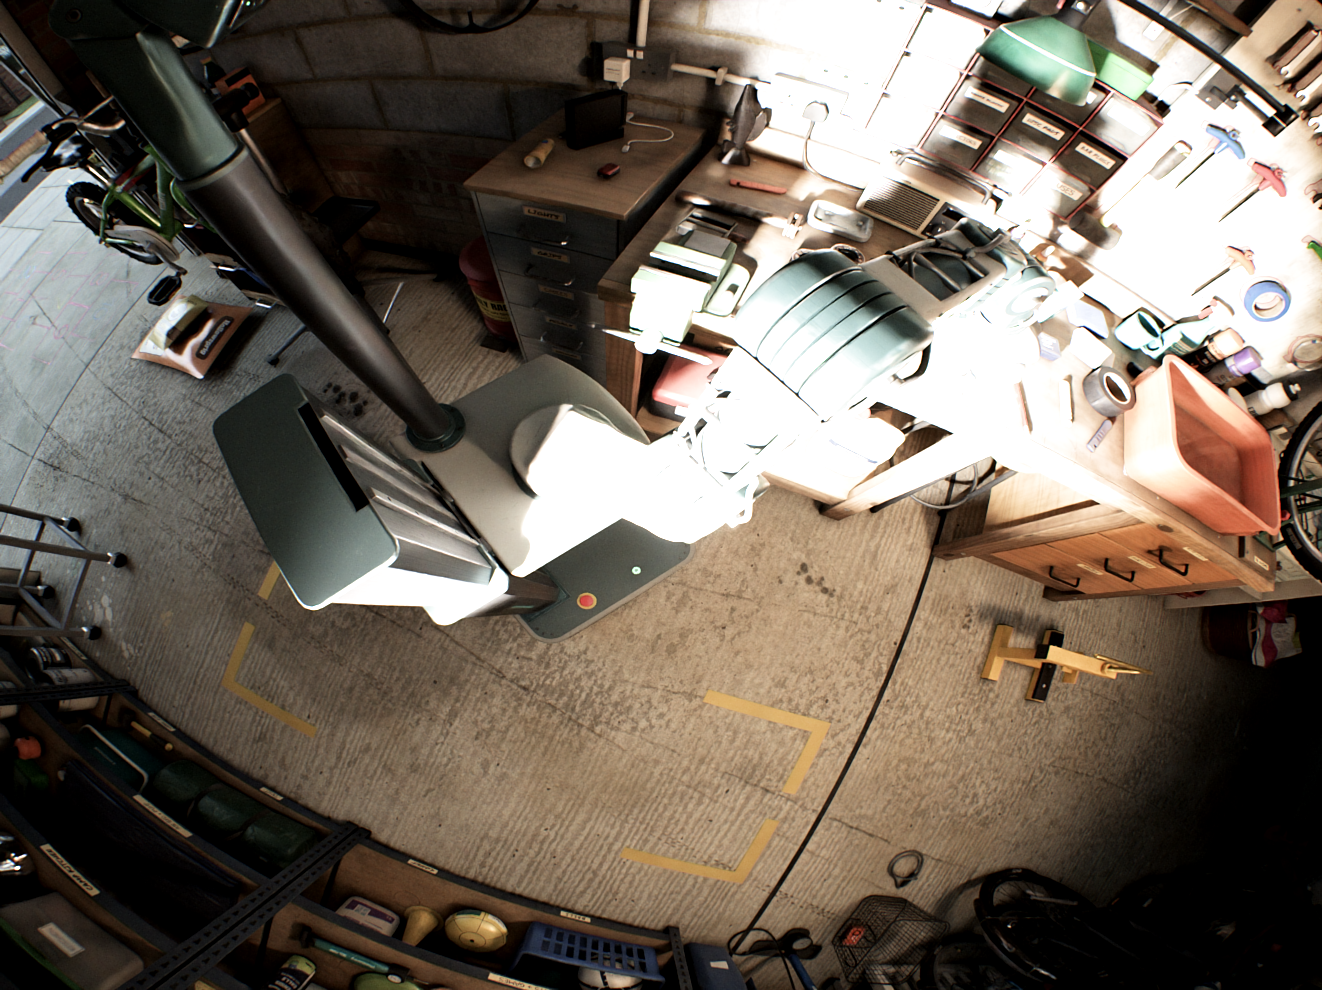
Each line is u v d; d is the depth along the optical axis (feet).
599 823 4.372
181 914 2.058
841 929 4.106
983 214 2.452
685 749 4.662
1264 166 1.162
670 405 4.464
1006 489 4.733
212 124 0.511
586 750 4.582
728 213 2.802
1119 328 2.880
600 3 1.963
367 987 2.181
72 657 3.783
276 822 3.453
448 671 4.672
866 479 4.844
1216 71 0.858
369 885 3.622
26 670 3.185
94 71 0.250
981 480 5.730
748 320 0.923
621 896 4.136
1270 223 1.450
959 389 2.587
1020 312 1.350
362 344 1.374
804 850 4.416
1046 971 2.426
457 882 3.778
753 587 5.157
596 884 4.159
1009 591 5.380
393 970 2.275
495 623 4.846
